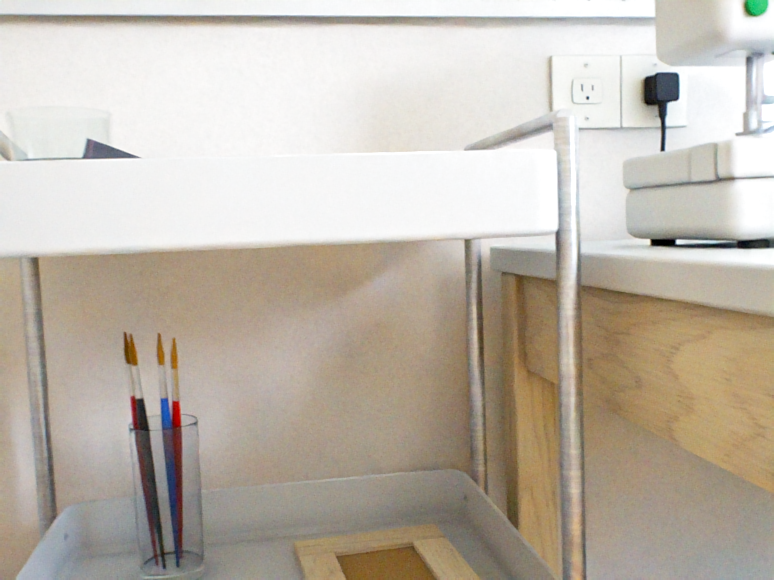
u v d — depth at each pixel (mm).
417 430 930
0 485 859
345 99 889
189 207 521
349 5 860
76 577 779
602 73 928
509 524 726
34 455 790
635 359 595
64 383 862
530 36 918
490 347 937
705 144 590
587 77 926
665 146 927
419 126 904
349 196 537
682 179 625
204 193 522
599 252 620
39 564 709
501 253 854
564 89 922
